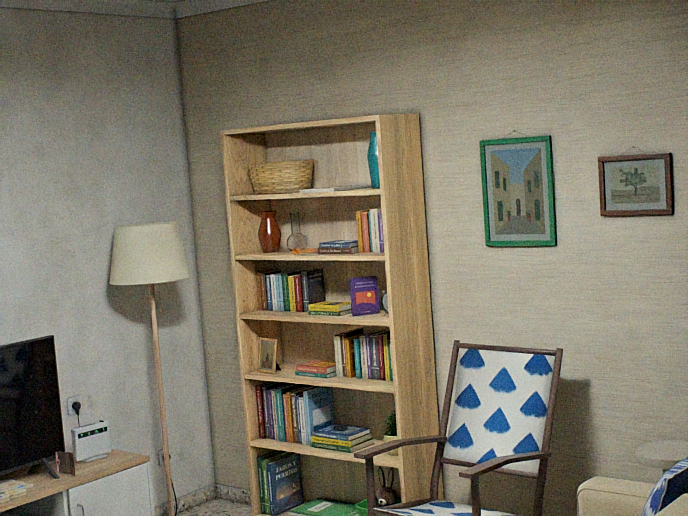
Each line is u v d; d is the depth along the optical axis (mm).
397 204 4827
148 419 5733
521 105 4639
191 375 5970
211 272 5928
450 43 4820
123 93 5592
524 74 4613
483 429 4639
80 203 5386
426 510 4524
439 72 4873
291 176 5171
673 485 3218
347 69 5189
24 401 4874
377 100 5103
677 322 4326
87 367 5424
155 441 5771
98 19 5466
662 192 4291
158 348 5436
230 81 5670
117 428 5573
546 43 4532
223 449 6038
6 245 5060
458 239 4917
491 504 4979
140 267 5221
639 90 4308
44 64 5218
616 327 4491
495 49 4684
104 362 5506
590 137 4461
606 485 3940
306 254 5131
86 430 5137
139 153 5676
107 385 5522
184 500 5918
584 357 4598
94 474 4922
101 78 5482
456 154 4869
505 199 4732
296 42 5364
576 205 4537
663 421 4413
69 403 5327
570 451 4693
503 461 4135
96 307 5465
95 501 4928
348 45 5169
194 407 5988
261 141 5514
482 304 4880
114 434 5558
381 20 5034
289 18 5373
